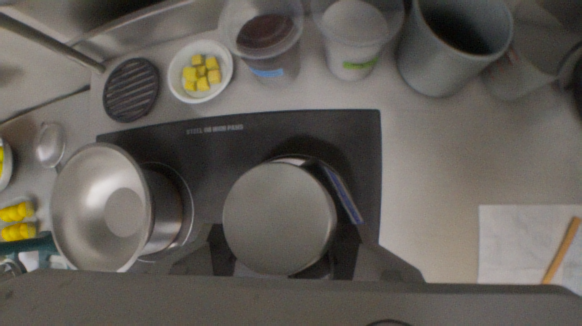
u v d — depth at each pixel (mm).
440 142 333
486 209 308
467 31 237
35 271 106
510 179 280
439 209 350
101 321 76
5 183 902
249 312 67
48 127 830
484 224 313
